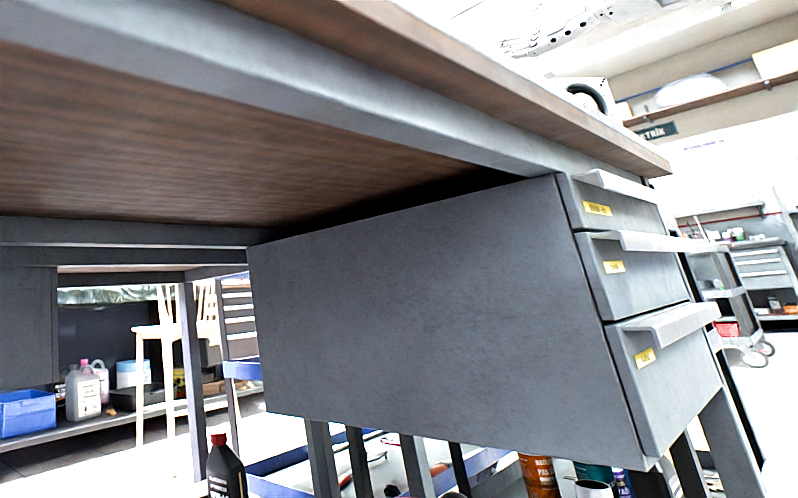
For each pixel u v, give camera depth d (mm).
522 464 1082
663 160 781
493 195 586
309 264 811
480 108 433
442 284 626
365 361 708
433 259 639
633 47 5297
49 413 2490
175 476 2065
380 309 696
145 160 492
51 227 703
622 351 478
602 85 770
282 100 286
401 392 659
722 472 692
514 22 4741
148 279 1444
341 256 759
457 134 390
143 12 216
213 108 382
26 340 756
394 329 675
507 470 1290
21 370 739
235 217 835
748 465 673
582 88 771
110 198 631
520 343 548
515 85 410
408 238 670
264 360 876
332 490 956
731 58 5418
